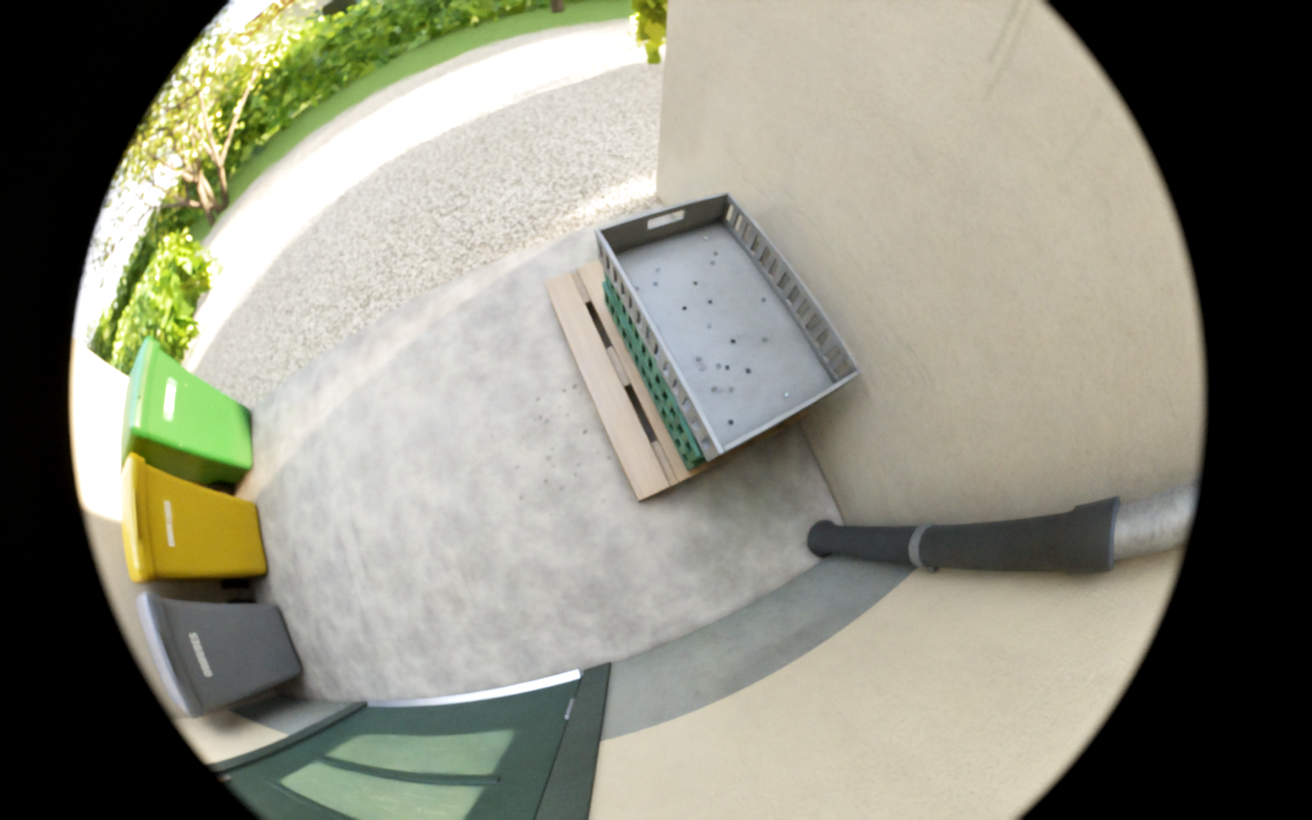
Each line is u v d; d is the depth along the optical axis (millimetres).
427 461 1116
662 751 419
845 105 446
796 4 344
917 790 106
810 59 434
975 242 355
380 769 339
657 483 976
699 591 1011
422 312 1300
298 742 310
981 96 191
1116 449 149
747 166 838
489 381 1211
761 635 749
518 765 434
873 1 214
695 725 475
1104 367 168
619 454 999
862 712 308
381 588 959
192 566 410
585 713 626
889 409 721
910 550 576
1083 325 197
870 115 412
